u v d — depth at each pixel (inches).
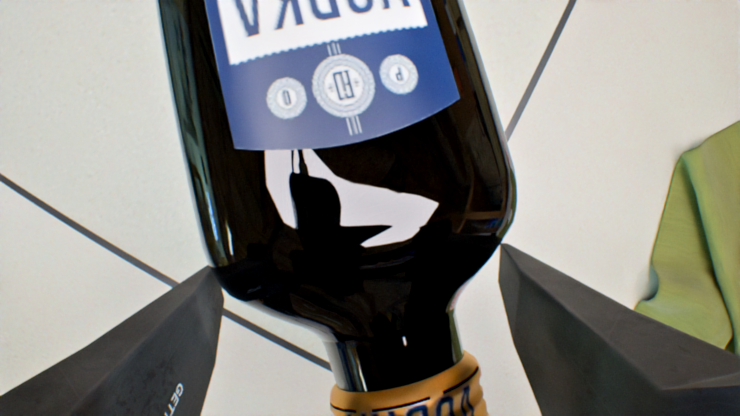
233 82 3.37
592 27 11.31
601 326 2.80
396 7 3.53
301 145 3.33
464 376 3.64
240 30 3.38
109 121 10.80
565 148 11.33
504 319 11.34
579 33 11.29
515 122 11.26
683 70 11.45
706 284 11.13
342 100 3.39
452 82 3.59
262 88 3.35
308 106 3.36
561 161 11.33
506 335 11.35
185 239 10.95
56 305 10.82
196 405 3.65
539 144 11.30
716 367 2.24
